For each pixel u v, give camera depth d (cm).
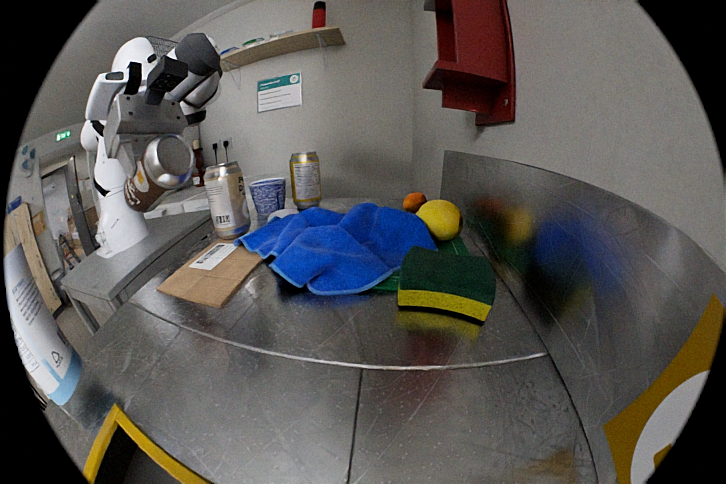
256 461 6.6
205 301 17.5
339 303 19.0
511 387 10.4
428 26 48.8
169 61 10.7
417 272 18.0
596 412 5.2
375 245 27.0
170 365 10.6
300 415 9.7
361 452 7.9
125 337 11.0
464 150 37.0
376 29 82.5
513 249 19.6
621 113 5.1
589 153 9.3
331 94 103.9
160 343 12.0
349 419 9.7
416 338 15.3
